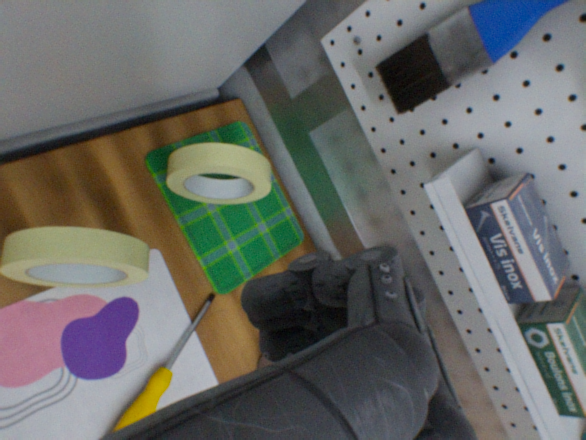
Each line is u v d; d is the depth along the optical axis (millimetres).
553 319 340
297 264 143
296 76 533
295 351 170
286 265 592
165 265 484
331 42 454
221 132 571
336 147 537
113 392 421
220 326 510
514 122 368
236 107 601
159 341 460
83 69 354
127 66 388
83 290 426
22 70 311
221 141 568
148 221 485
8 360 376
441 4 369
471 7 333
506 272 344
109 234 343
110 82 403
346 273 128
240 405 68
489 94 372
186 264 501
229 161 430
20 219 407
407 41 401
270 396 69
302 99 541
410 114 428
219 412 67
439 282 487
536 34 332
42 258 320
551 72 336
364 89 451
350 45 441
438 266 479
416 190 459
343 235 590
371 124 463
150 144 508
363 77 446
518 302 348
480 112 383
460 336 528
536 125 358
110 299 439
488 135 387
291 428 66
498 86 365
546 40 330
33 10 255
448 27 346
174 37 378
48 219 422
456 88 389
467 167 375
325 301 135
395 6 395
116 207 466
